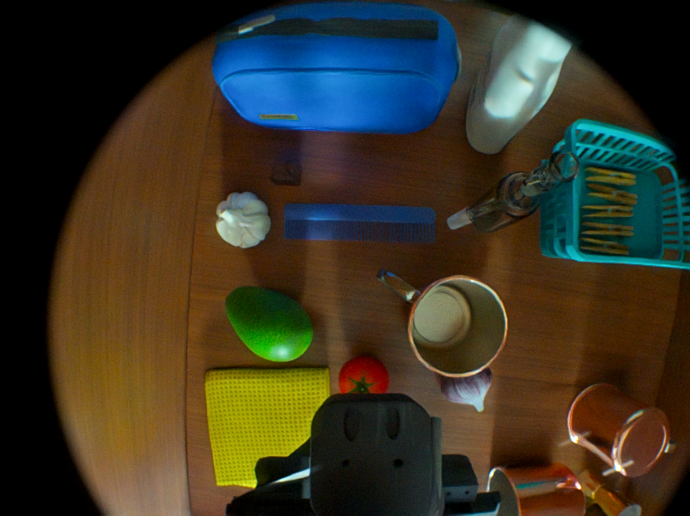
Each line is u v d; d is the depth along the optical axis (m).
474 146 0.318
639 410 0.284
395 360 0.357
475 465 0.377
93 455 0.210
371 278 0.344
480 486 0.381
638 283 0.350
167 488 0.327
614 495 0.324
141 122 0.215
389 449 0.111
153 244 0.269
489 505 0.179
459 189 0.333
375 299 0.347
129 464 0.260
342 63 0.214
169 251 0.296
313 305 0.347
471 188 0.333
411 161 0.328
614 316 0.355
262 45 0.201
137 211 0.240
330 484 0.107
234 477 0.358
